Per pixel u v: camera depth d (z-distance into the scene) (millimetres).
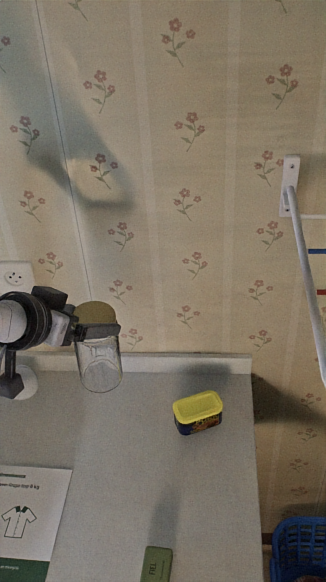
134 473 1041
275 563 1413
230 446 1073
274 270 1033
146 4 752
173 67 804
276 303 1086
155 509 985
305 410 1297
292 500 1563
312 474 1470
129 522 970
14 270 1066
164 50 789
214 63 796
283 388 1251
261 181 914
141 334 1169
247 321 1123
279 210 940
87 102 847
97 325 737
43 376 1232
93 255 1040
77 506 998
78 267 1062
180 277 1060
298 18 750
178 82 817
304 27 757
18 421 1145
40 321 642
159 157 899
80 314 809
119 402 1167
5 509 998
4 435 1121
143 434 1104
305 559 1667
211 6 748
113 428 1119
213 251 1014
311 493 1532
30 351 1222
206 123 856
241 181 917
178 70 806
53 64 813
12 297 660
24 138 894
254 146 875
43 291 681
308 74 797
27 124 877
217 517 968
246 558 913
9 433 1124
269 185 918
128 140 883
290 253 1005
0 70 824
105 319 801
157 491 1011
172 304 1107
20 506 1001
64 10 764
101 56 801
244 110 838
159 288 1082
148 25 769
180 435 1097
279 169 898
